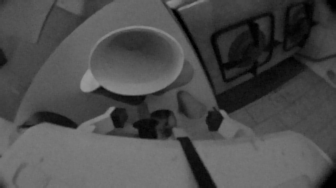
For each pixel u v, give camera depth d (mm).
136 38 172
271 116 376
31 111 241
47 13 142
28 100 208
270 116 378
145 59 162
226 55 277
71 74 194
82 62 182
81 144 51
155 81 130
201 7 170
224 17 190
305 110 290
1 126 1112
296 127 284
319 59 247
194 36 221
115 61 139
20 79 870
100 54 94
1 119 1193
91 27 140
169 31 173
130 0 122
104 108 297
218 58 271
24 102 209
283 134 51
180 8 169
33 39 172
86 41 155
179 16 186
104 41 79
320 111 238
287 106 352
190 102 291
